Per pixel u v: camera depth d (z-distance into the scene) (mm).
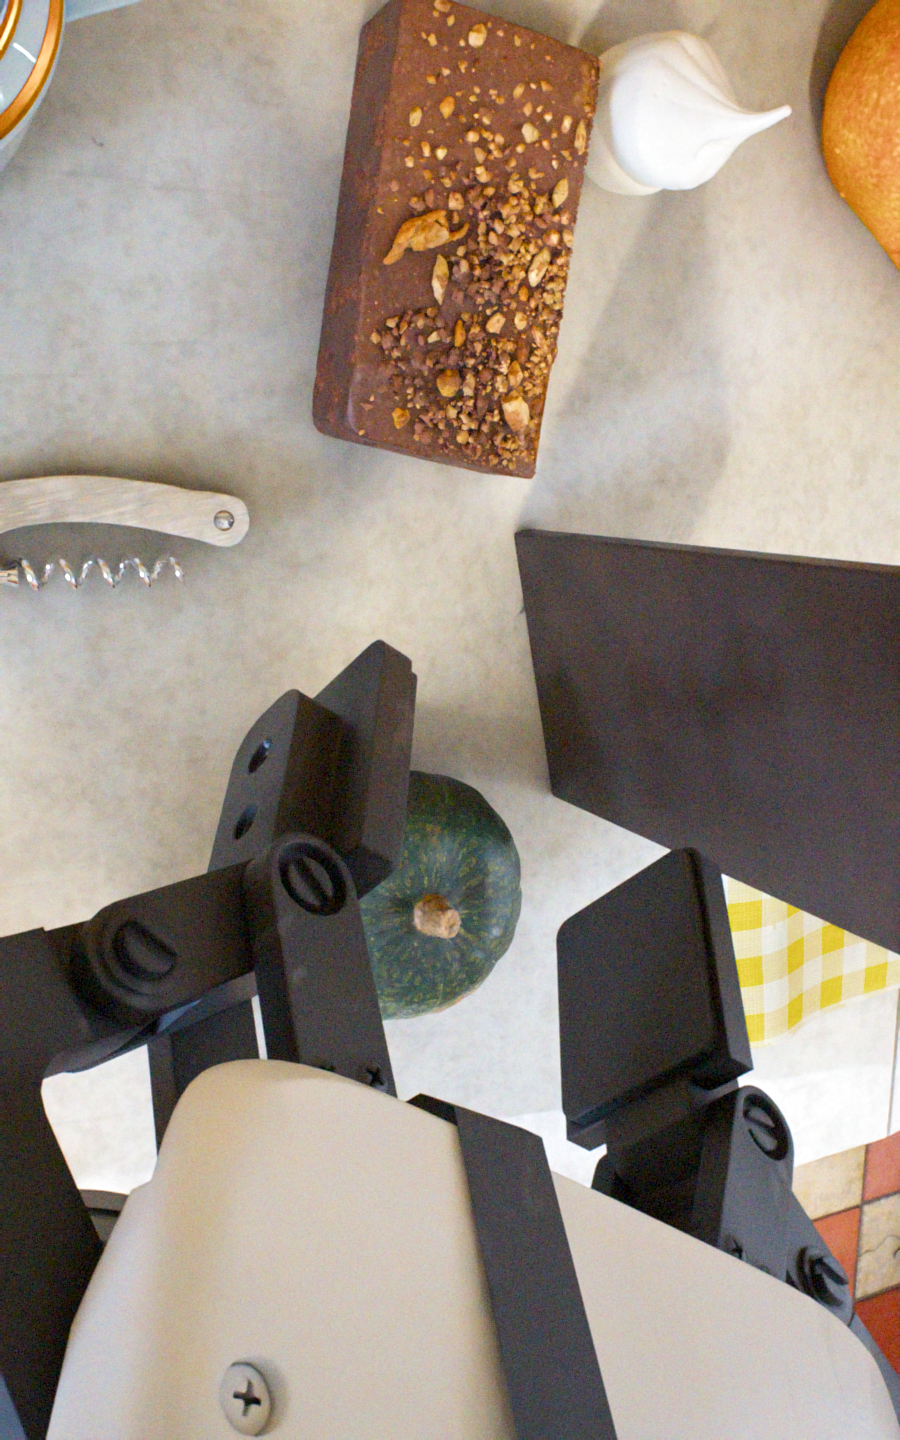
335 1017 127
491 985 408
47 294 309
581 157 329
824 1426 128
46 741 331
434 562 368
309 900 135
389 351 318
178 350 325
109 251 313
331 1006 127
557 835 407
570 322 371
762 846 307
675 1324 122
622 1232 126
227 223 324
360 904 328
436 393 326
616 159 342
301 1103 109
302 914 132
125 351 319
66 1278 101
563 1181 126
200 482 334
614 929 198
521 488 375
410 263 316
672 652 318
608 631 343
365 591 361
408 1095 403
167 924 125
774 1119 172
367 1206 106
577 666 364
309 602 354
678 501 400
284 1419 90
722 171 382
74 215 308
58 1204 104
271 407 338
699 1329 124
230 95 318
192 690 345
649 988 184
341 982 130
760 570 279
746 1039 172
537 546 365
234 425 335
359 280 315
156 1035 134
